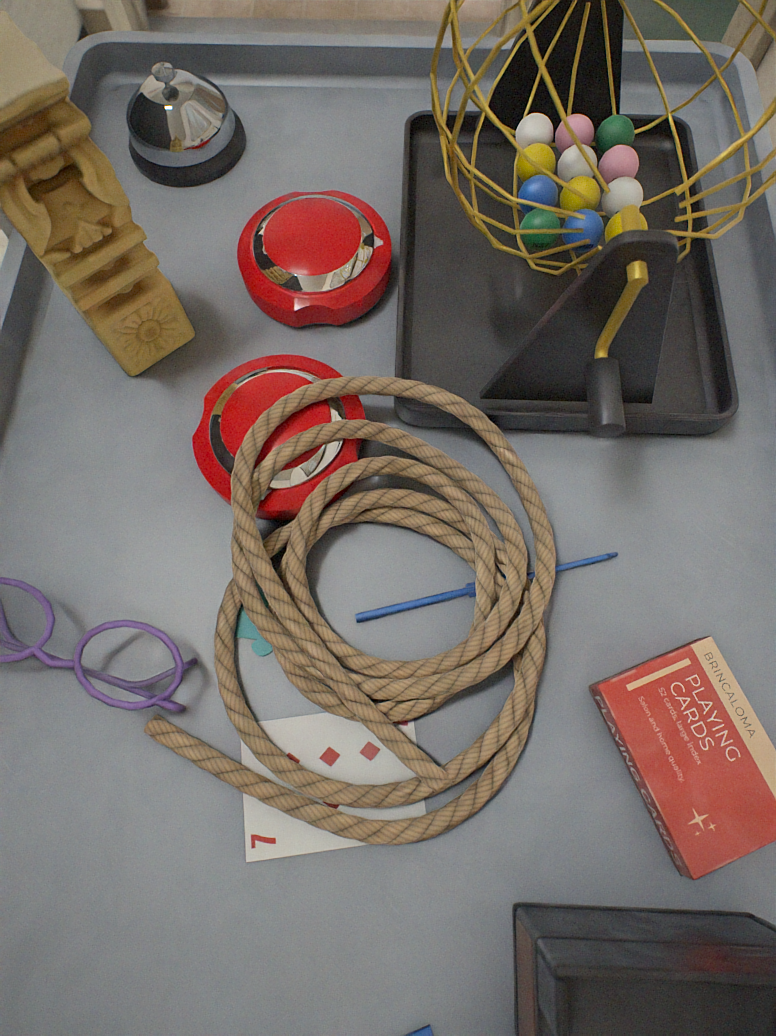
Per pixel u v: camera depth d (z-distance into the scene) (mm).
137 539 359
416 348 394
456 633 339
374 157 458
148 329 372
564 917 269
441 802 311
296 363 371
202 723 324
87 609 345
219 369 397
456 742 320
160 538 359
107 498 368
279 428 344
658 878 299
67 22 1638
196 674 333
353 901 297
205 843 306
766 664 332
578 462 373
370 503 345
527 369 332
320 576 351
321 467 344
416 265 417
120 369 398
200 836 307
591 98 413
